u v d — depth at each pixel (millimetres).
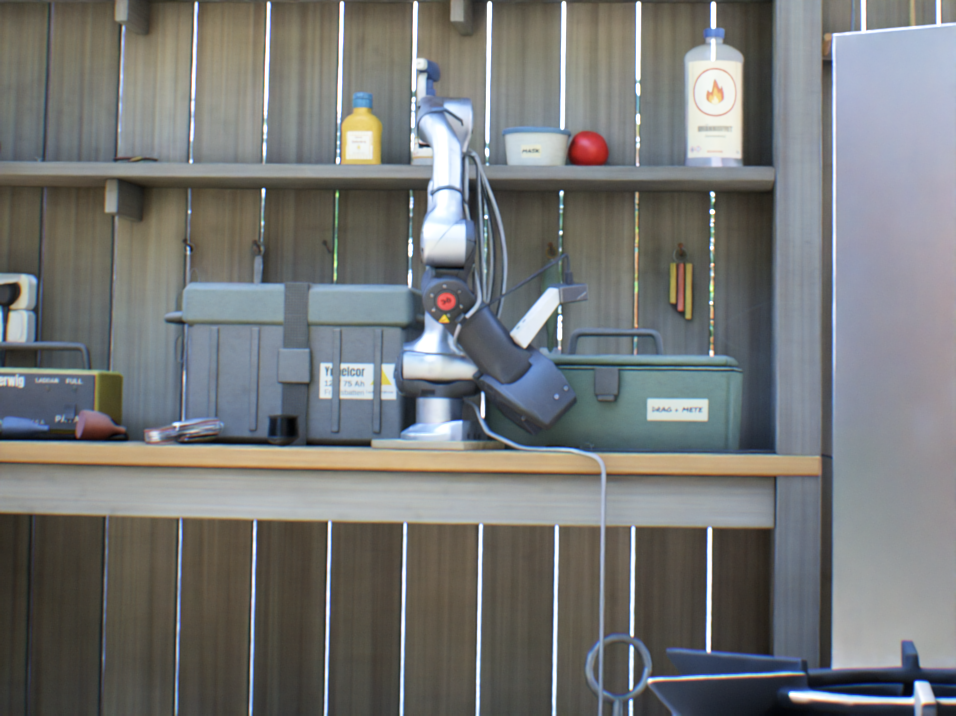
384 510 3355
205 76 3930
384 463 3345
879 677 2298
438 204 3355
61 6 3965
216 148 3912
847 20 3861
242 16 3939
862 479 2652
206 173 3705
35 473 3400
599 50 3885
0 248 3917
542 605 3771
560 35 3895
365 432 3545
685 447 3460
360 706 3771
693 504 3324
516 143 3737
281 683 3785
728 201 3836
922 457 2612
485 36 3903
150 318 3882
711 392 3462
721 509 3320
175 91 3930
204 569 3820
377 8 3923
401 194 3878
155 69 3938
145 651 3809
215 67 3931
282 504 3367
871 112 2702
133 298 3889
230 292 3581
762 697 2118
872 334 2667
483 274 3457
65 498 3392
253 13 3938
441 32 3910
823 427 3775
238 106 3919
